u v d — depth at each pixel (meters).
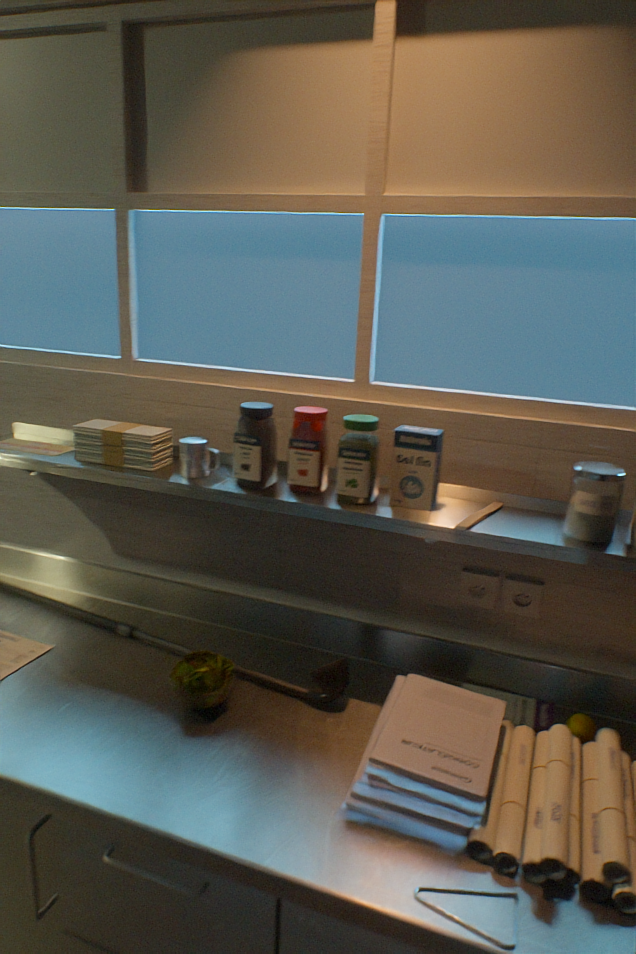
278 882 1.128
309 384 1.659
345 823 1.233
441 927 1.044
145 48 1.615
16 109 1.776
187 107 1.616
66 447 1.849
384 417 1.592
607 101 1.323
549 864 1.114
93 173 1.745
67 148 1.753
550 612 1.572
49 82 1.723
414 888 1.109
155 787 1.297
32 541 2.080
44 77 1.725
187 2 1.528
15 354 1.947
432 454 1.447
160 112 1.642
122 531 1.949
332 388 1.641
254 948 1.233
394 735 1.303
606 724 1.543
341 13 1.447
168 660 1.714
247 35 1.526
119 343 1.816
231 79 1.563
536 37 1.336
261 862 1.144
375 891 1.100
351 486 1.493
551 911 1.079
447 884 1.119
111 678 1.629
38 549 2.078
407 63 1.428
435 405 1.564
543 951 1.014
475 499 1.560
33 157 1.794
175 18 1.563
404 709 1.382
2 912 1.582
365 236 1.521
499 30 1.355
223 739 1.437
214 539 1.845
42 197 1.785
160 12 1.555
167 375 1.791
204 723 1.484
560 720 1.550
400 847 1.187
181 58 1.591
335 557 1.731
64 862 1.360
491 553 1.585
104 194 1.721
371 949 1.137
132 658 1.715
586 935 1.042
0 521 2.105
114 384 1.831
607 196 1.341
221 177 1.630
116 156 1.682
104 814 1.235
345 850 1.175
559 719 1.553
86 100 1.701
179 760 1.370
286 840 1.190
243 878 1.154
